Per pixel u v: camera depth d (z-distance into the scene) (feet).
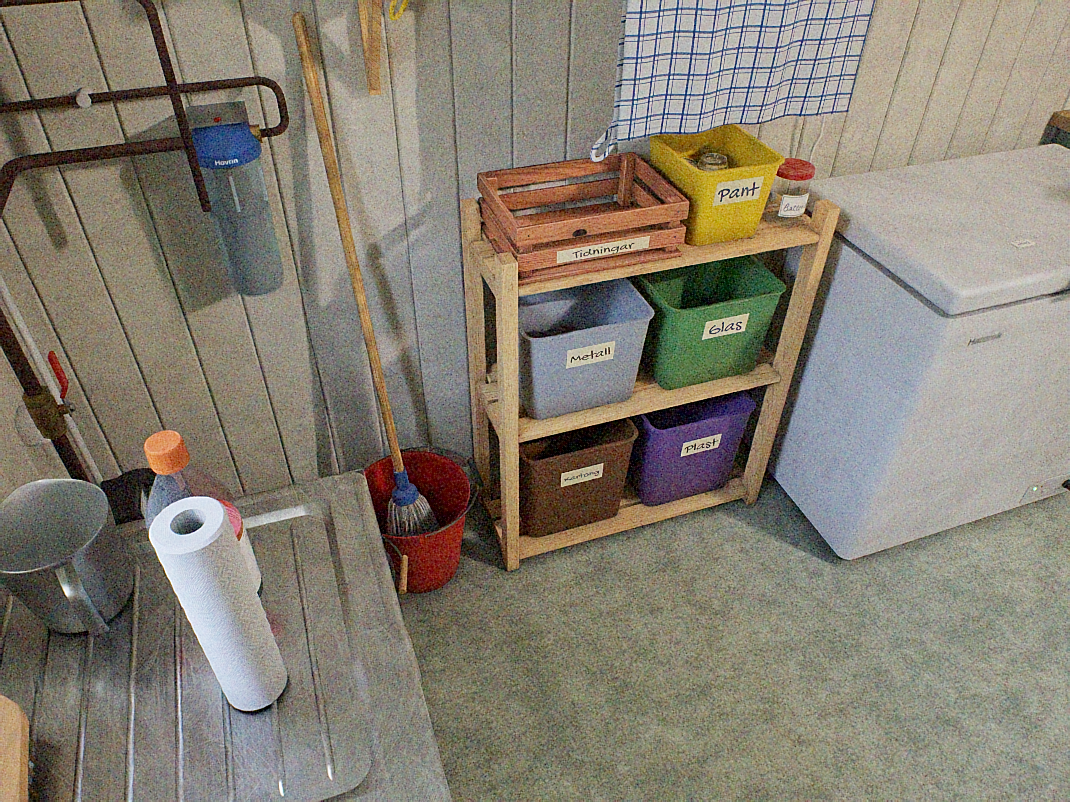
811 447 6.569
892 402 5.520
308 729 2.477
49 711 2.512
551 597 6.368
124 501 4.694
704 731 5.507
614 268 5.000
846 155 6.289
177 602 2.829
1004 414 5.863
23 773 2.223
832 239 5.759
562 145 5.391
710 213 5.055
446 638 6.068
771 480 7.400
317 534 3.090
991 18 5.924
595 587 6.447
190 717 2.503
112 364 5.280
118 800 2.302
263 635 2.364
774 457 7.153
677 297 6.381
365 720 2.499
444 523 6.755
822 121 5.763
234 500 3.190
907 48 5.849
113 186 4.578
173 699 2.550
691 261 5.126
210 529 2.032
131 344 5.236
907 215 5.544
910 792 5.186
